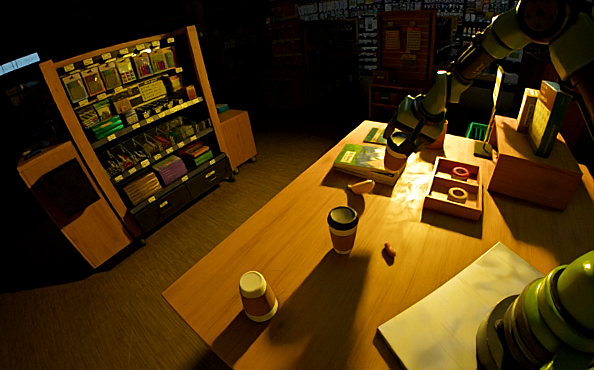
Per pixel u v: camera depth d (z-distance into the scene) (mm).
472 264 450
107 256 1419
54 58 4220
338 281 482
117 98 1375
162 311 1191
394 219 611
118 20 5137
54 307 1177
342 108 3703
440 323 365
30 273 1416
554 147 578
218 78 4259
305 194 743
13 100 2821
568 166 493
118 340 1034
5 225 2024
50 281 1358
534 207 563
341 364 346
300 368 347
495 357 265
